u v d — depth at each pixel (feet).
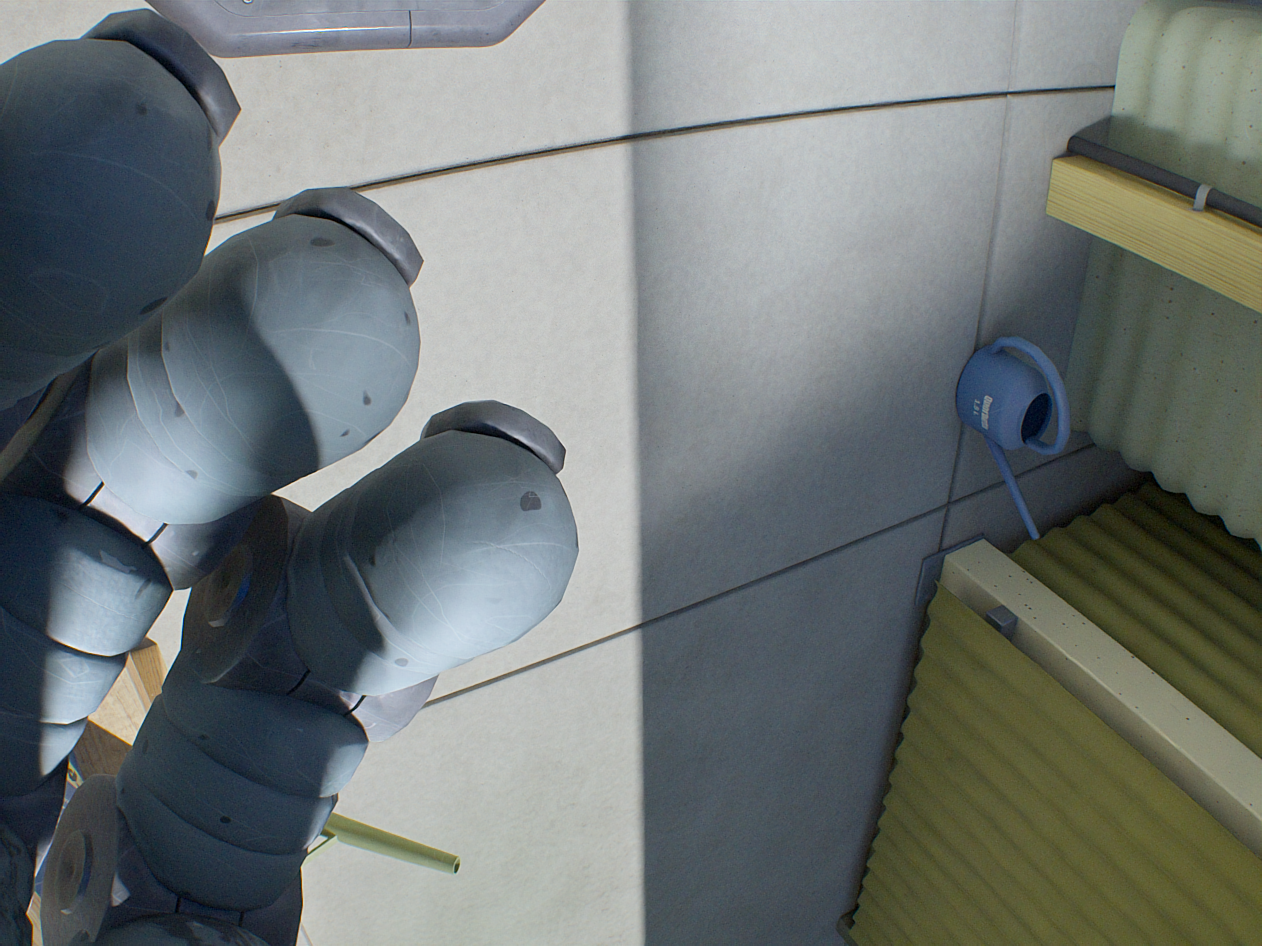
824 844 6.849
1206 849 4.043
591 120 3.394
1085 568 5.620
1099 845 4.718
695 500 4.530
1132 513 6.056
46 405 0.177
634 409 4.112
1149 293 4.815
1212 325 4.500
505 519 0.186
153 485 0.176
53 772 0.201
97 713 2.761
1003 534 5.949
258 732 0.207
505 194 3.385
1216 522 5.948
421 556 0.184
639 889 5.979
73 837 0.217
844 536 5.180
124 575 0.188
